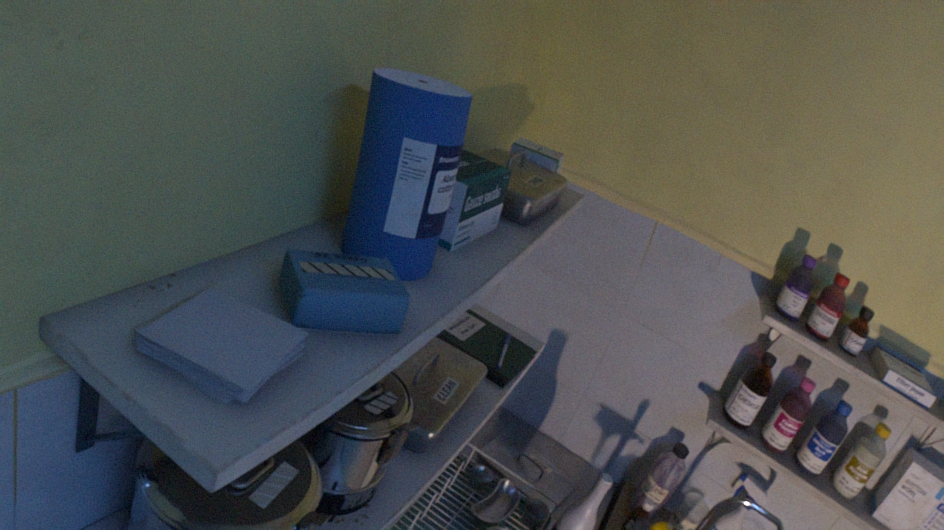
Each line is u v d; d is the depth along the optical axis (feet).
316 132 2.156
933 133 1.053
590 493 2.700
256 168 2.047
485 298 4.393
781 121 2.073
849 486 1.539
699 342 2.871
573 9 3.359
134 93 1.652
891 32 1.190
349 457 2.146
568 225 3.832
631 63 3.054
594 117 3.452
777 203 2.202
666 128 2.921
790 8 1.809
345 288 1.661
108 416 2.109
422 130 1.722
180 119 1.776
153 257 1.940
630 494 3.338
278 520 1.668
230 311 1.691
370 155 1.906
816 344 1.796
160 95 1.702
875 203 1.505
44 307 1.794
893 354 1.409
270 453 1.368
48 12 1.423
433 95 1.661
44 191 1.629
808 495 1.953
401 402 2.174
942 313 1.081
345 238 2.107
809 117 1.871
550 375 4.156
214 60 1.755
